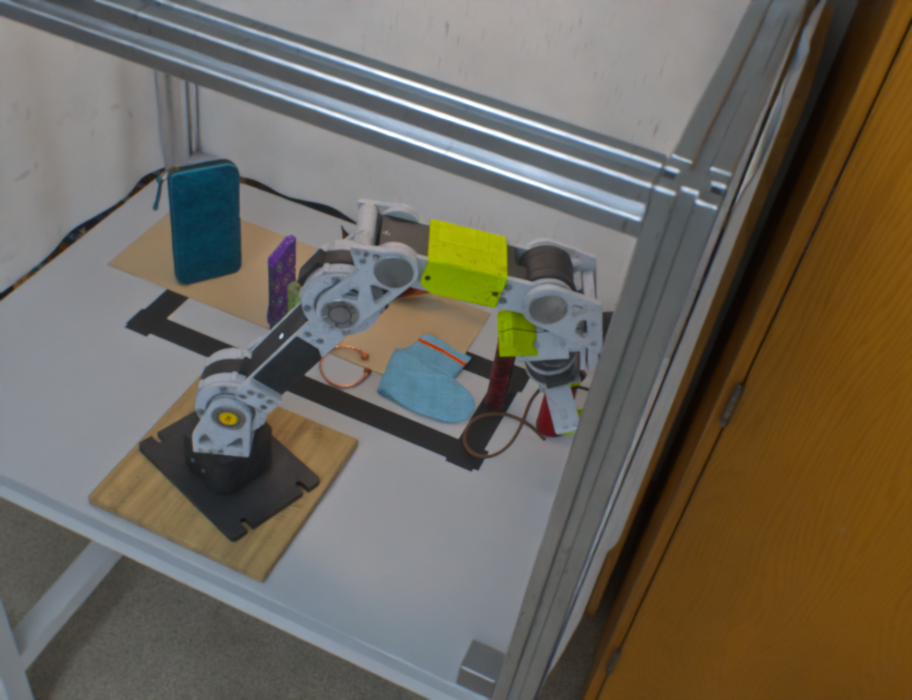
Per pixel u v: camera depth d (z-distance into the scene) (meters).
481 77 1.350
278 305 1.346
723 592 1.475
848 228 1.056
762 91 0.695
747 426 1.271
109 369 1.290
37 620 1.697
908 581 1.310
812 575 1.378
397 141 0.645
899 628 1.367
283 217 1.567
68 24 0.697
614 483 0.757
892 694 1.450
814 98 1.612
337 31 1.398
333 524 1.158
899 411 1.162
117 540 1.158
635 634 1.625
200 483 1.148
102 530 1.136
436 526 1.173
